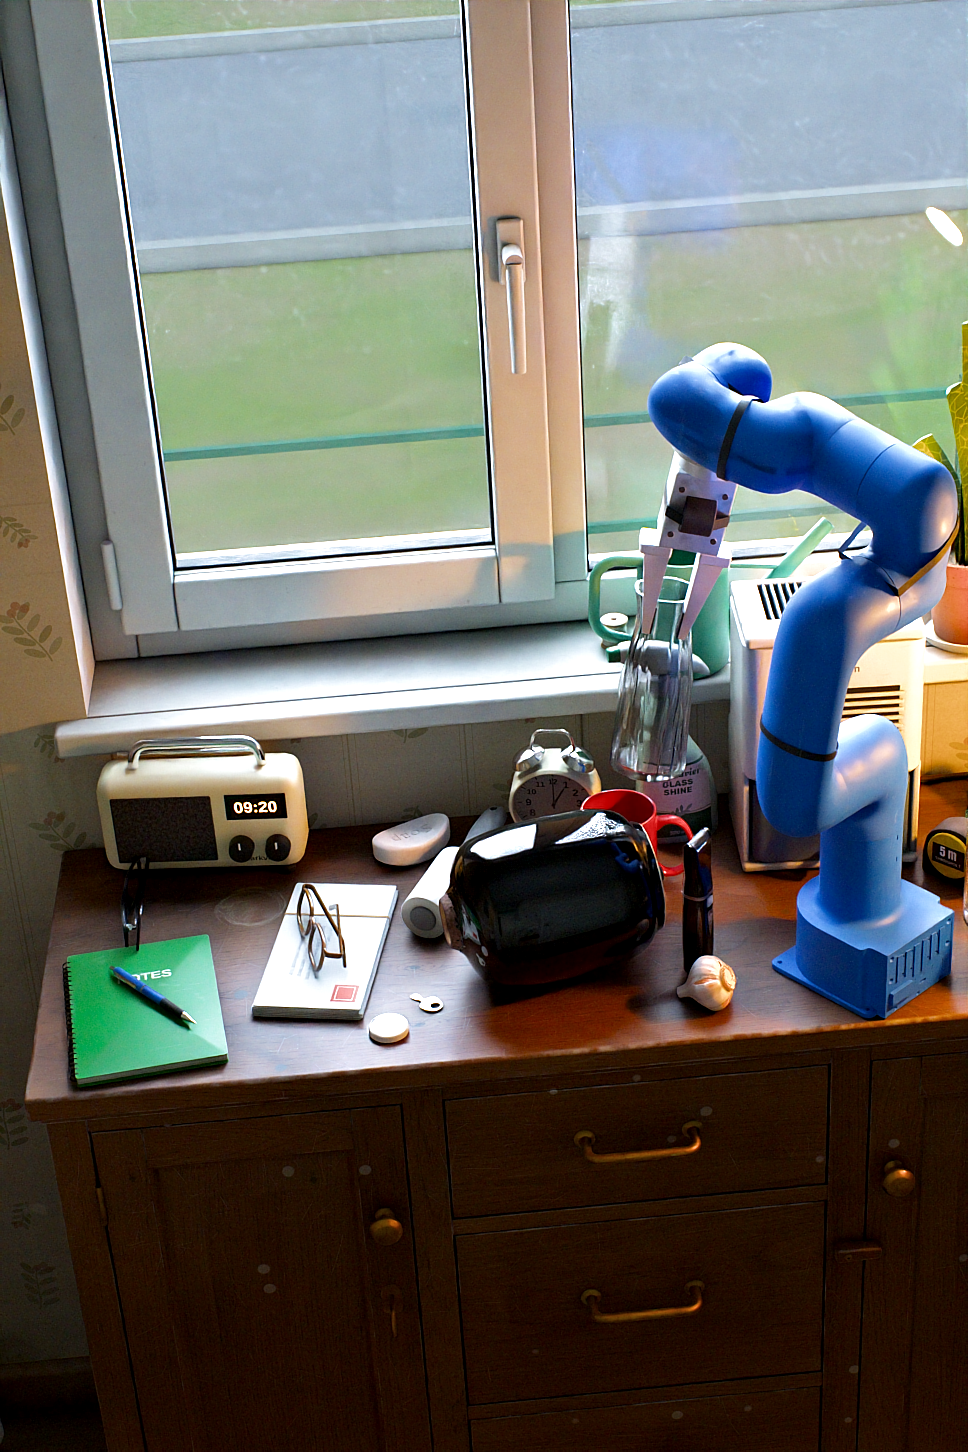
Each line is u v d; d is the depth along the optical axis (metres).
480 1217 2.339
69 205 2.346
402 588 2.589
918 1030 2.241
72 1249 2.318
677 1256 2.386
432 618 2.635
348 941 2.381
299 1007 2.287
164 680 2.591
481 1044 2.239
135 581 2.560
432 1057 2.226
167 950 2.387
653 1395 2.481
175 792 2.464
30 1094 2.211
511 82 2.318
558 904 2.221
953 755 2.636
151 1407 2.436
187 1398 2.435
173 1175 2.291
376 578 2.580
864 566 2.021
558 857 2.235
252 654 2.634
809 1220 2.375
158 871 2.541
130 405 2.457
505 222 2.379
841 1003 2.257
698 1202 2.350
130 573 2.554
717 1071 2.268
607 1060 2.230
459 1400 2.463
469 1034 2.254
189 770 2.476
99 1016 2.294
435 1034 2.257
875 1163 2.343
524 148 2.352
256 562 2.591
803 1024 2.238
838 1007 2.258
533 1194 2.330
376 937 2.384
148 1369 2.408
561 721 2.575
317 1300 2.380
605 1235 2.364
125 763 2.497
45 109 2.298
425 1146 2.287
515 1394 2.466
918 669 2.346
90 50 2.271
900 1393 2.509
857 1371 2.486
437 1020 2.277
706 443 2.070
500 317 2.439
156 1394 2.427
